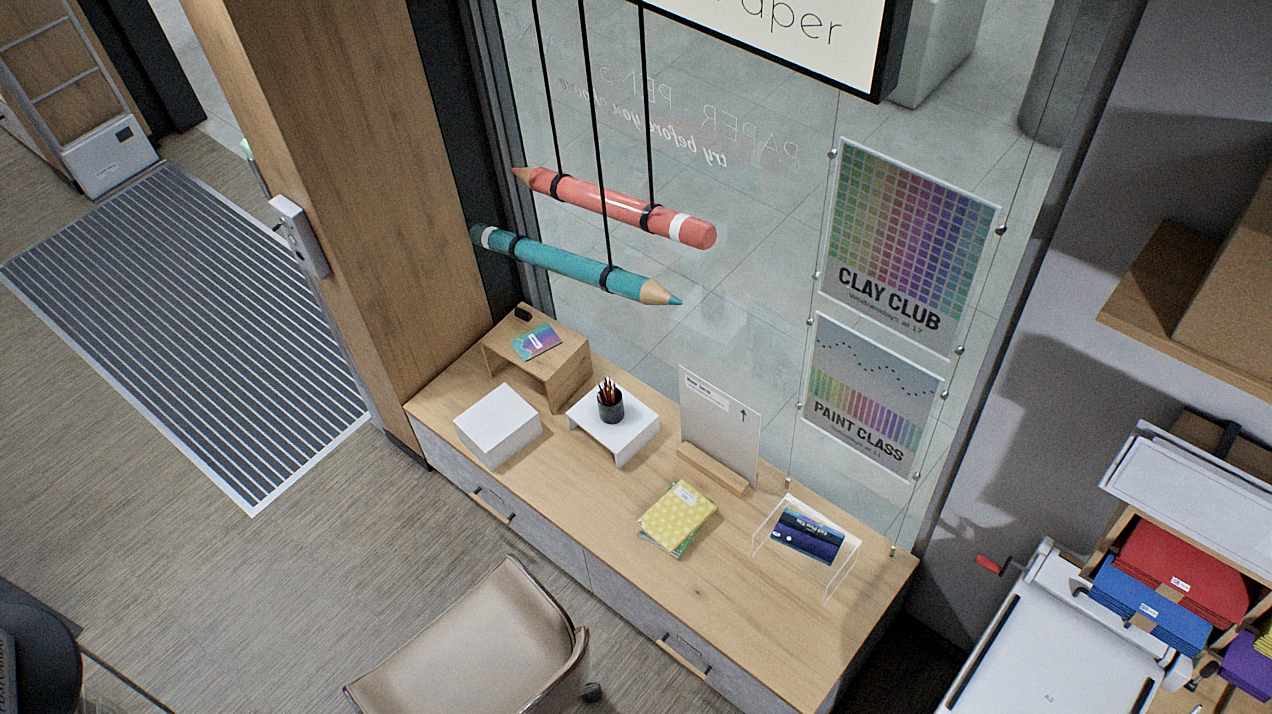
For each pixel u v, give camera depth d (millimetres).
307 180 2504
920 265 1980
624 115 2491
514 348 3172
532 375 3349
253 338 4119
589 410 3119
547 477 3083
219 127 5081
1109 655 2133
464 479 3385
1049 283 1845
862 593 2777
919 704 3006
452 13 2612
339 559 3435
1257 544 1543
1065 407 2033
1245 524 1533
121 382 4004
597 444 3152
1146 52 1438
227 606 3343
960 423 2335
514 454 3141
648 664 3133
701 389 2802
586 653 2279
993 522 2474
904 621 3141
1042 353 1976
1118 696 2076
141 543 3520
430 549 3440
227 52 2256
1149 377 1831
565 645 2567
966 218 1817
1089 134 1609
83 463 3759
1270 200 1271
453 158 2896
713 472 3009
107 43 4589
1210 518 1575
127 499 3643
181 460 3743
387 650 3211
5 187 4862
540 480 3077
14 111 4547
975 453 2339
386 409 3471
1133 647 2141
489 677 2547
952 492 2509
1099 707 2064
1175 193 1553
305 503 3589
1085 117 1594
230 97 2441
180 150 4975
